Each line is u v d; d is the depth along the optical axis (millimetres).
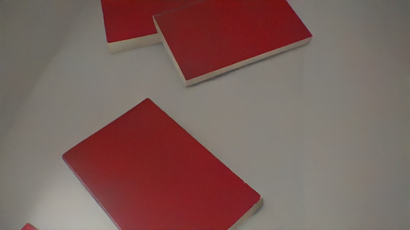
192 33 486
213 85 465
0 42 505
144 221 340
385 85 373
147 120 416
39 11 568
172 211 345
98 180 370
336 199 354
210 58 467
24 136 434
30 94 477
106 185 366
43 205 376
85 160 387
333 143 394
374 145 360
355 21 480
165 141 396
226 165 390
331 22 516
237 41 481
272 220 349
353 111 405
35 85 487
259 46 478
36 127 442
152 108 426
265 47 477
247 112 434
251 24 495
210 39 482
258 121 424
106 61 508
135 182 367
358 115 398
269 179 376
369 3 458
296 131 411
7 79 488
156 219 340
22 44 526
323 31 511
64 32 555
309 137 404
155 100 456
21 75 498
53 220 365
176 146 391
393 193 316
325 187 364
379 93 381
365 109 394
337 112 416
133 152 390
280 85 457
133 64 500
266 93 450
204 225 334
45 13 572
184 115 438
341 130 400
